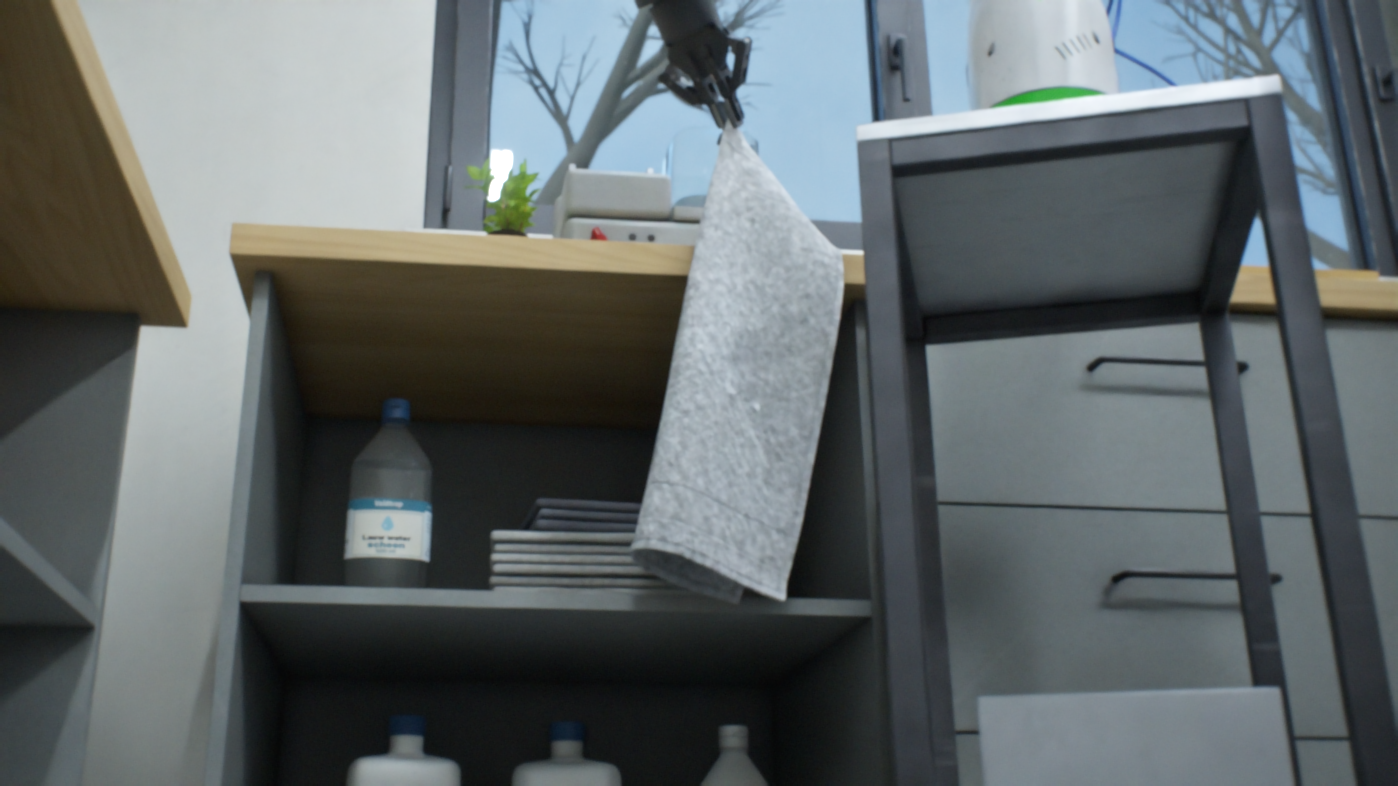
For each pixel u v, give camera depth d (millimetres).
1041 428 1777
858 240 2598
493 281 1786
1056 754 1107
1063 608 1699
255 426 1690
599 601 1664
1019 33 1422
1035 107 1226
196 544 2218
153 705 2129
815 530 1976
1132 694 1109
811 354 1725
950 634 1673
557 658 1967
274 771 2036
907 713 1082
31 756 1437
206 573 2204
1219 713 1090
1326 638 1722
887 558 1125
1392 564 1764
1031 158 1227
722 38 1807
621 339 1962
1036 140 1217
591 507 1800
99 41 2501
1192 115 1192
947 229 1414
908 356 1602
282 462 1967
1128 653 1688
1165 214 1382
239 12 2551
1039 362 1808
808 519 2018
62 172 1308
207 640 2170
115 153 1278
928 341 1614
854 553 1780
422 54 2562
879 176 1239
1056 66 1398
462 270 1756
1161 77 1478
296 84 2513
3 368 1571
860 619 1709
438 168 2581
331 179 2457
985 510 1731
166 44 2513
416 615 1693
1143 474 1770
